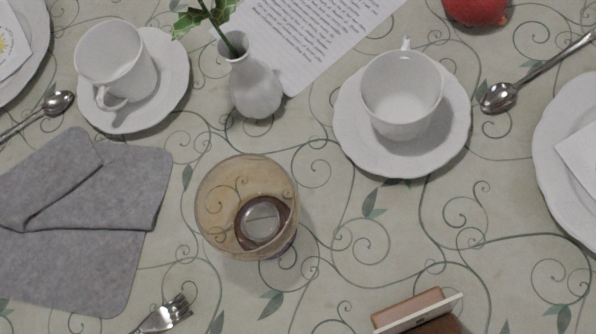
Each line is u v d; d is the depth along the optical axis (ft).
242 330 1.800
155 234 1.978
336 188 1.921
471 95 1.960
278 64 2.148
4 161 2.211
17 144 2.230
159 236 1.973
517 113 1.905
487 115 1.922
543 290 1.683
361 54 2.101
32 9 2.418
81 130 2.189
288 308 1.800
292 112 2.062
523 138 1.869
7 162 2.206
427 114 1.676
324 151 1.981
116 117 2.142
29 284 1.985
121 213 1.994
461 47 2.036
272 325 1.789
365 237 1.840
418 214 1.837
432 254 1.782
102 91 1.948
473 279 1.732
